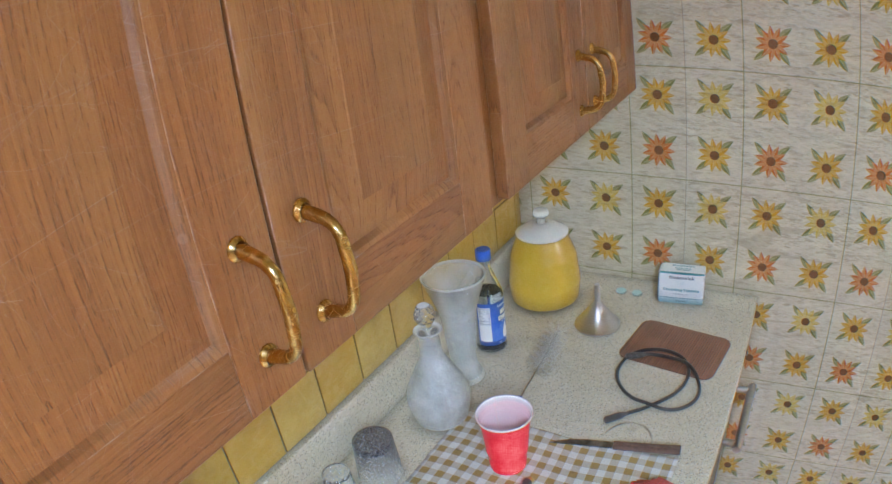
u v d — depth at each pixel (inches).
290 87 19.43
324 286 22.13
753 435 62.95
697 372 48.10
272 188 19.42
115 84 14.34
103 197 14.40
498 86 31.25
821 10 42.56
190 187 16.71
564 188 62.78
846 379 54.39
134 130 15.14
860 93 43.62
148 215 15.86
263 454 38.38
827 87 45.09
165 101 15.54
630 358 50.66
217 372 18.32
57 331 13.59
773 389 59.47
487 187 31.52
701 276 55.46
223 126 17.40
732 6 46.62
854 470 57.43
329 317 21.99
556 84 37.85
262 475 38.45
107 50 13.93
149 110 15.32
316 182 21.11
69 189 13.51
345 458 45.05
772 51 46.47
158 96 15.32
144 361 16.14
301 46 19.61
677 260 59.64
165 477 16.78
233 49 17.24
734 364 48.22
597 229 62.84
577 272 59.40
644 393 47.14
